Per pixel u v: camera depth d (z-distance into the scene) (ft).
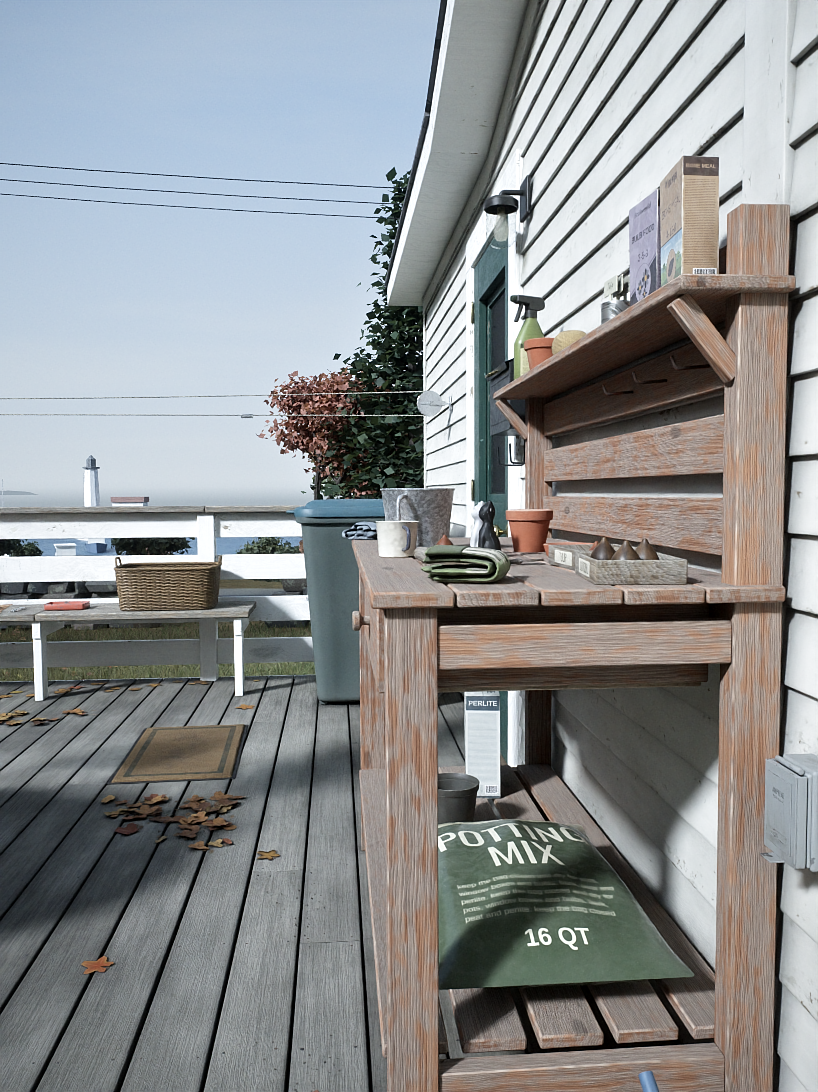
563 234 7.931
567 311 7.826
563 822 6.920
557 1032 4.233
